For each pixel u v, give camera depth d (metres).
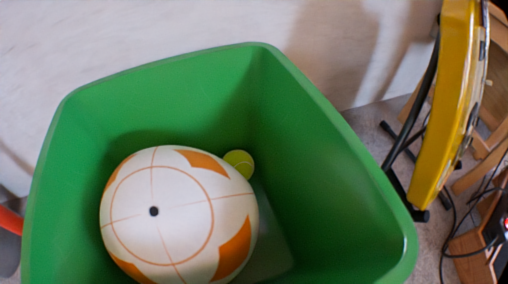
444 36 0.115
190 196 0.181
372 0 0.279
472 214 0.288
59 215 0.155
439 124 0.152
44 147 0.167
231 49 0.265
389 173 0.259
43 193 0.142
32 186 0.136
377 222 0.133
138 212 0.161
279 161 0.311
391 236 0.118
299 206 0.271
